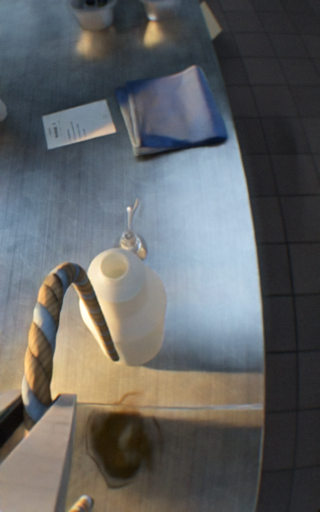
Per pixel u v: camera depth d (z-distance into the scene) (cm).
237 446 41.8
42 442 10.3
